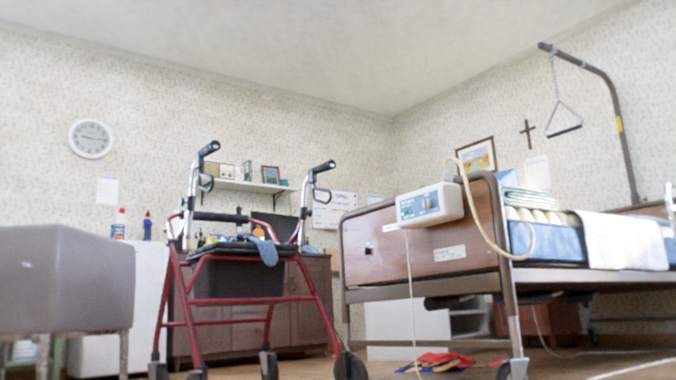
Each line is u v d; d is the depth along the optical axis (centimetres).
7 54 350.7
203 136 424.1
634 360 259.3
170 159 402.4
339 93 495.0
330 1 350.7
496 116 453.5
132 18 357.3
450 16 376.5
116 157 378.0
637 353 293.5
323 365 329.1
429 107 522.4
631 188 345.9
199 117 426.0
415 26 387.0
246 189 429.1
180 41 389.5
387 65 444.9
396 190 543.5
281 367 331.7
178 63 421.2
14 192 333.9
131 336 309.2
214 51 406.4
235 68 435.3
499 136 448.6
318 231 470.7
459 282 183.2
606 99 375.4
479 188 181.2
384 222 220.3
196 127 422.3
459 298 217.1
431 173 510.1
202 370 154.3
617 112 359.0
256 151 451.3
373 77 465.8
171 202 394.7
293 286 388.6
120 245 252.5
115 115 384.9
